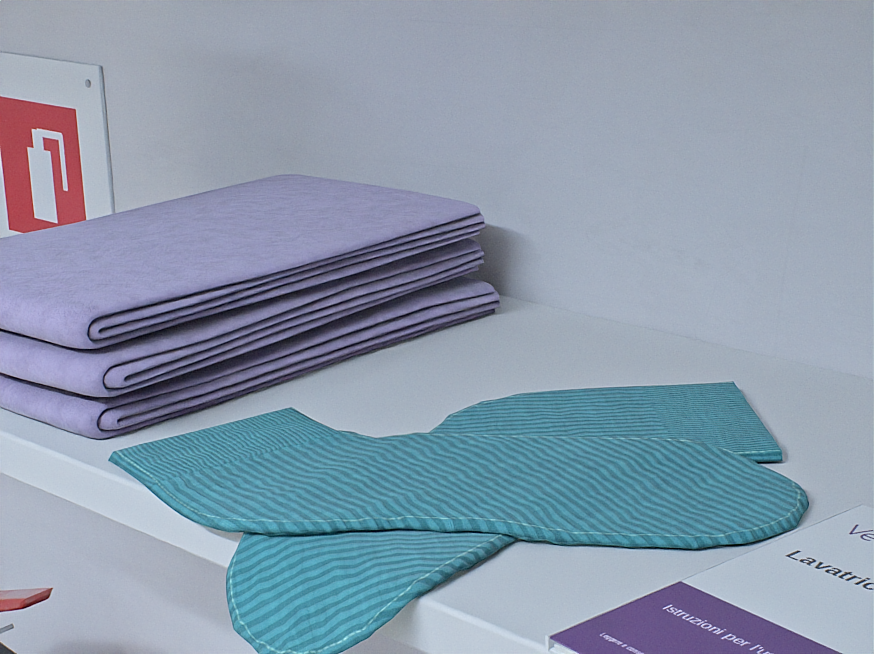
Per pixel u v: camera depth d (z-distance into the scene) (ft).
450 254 2.742
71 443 2.288
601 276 2.744
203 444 2.224
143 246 2.523
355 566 1.869
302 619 1.855
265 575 1.916
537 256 2.828
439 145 2.924
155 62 3.411
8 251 2.543
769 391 2.397
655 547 1.918
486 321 2.754
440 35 2.863
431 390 2.444
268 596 1.896
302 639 1.842
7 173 3.857
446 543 1.902
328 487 2.034
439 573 1.836
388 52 2.956
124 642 4.000
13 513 4.215
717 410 2.285
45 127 3.711
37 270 2.440
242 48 3.219
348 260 2.563
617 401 2.330
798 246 2.476
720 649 1.656
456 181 2.916
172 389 2.349
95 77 3.543
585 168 2.714
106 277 2.388
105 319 2.250
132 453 2.201
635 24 2.583
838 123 2.385
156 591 3.857
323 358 2.533
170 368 2.309
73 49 3.591
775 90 2.442
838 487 2.066
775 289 2.521
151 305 2.309
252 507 1.993
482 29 2.796
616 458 2.094
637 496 2.010
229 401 2.427
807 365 2.498
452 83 2.870
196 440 2.239
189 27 3.312
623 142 2.650
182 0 3.307
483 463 2.090
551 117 2.738
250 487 2.074
